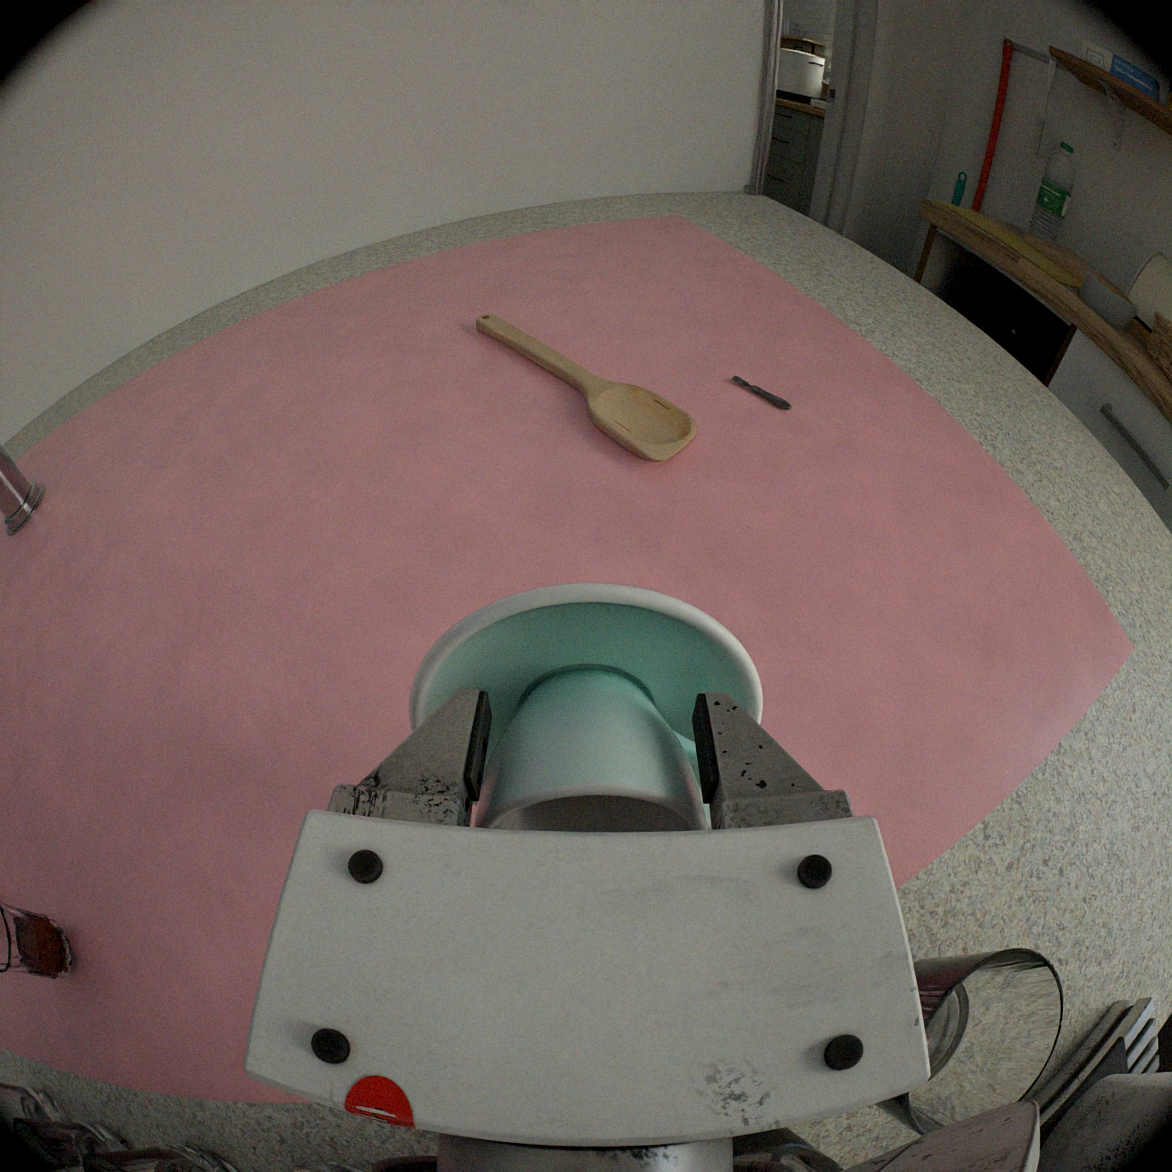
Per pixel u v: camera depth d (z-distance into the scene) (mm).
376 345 493
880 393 439
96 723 271
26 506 393
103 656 301
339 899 74
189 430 443
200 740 270
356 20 357
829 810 106
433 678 156
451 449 396
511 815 158
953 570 328
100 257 448
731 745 126
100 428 479
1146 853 195
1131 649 284
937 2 405
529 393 431
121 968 181
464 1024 60
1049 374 596
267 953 64
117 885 212
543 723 138
